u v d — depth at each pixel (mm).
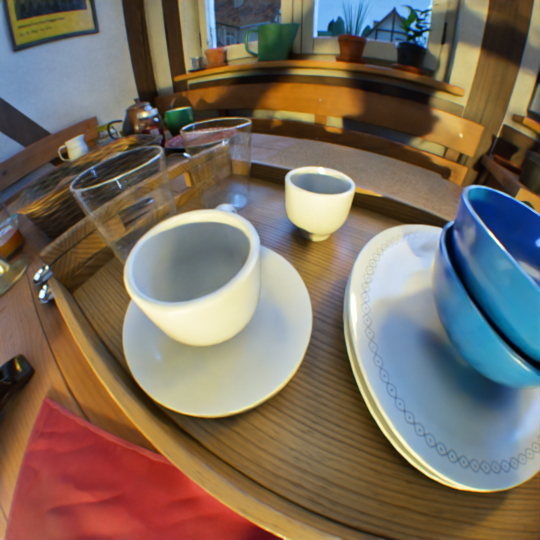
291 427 93
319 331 133
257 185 278
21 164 513
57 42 396
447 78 435
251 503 53
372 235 202
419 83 433
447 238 110
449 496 53
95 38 529
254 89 740
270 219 220
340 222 172
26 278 171
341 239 197
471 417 69
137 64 798
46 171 656
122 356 116
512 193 315
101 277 165
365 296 120
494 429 60
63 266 137
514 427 56
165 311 64
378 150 672
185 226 106
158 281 103
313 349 125
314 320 139
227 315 77
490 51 270
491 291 57
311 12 493
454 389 82
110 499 58
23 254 196
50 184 270
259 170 284
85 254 155
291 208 173
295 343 103
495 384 77
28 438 66
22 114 439
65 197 206
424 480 64
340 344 126
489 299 59
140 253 87
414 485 63
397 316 118
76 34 438
